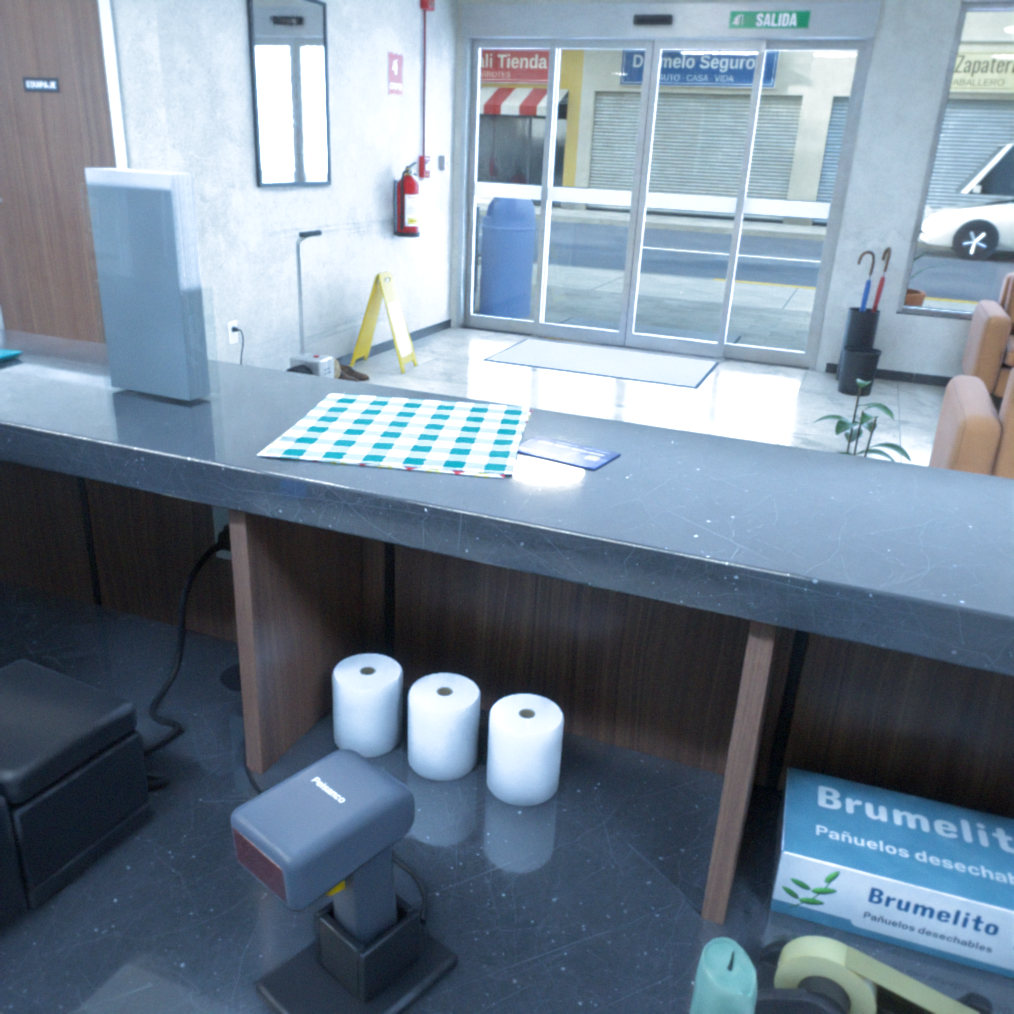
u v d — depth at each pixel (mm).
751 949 702
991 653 558
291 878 524
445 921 714
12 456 827
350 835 549
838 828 744
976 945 689
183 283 857
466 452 787
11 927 691
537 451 800
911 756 822
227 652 1071
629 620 883
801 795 780
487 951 689
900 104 5683
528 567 661
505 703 858
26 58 4388
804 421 5144
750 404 5449
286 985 636
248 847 547
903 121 5707
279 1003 623
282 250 5067
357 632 1000
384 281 5677
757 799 867
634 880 763
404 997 632
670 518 671
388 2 5629
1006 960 685
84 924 697
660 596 629
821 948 619
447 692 879
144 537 1095
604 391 5588
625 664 902
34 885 697
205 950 679
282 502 727
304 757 895
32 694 756
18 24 4340
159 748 899
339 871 551
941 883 692
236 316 4795
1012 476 3042
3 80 4482
